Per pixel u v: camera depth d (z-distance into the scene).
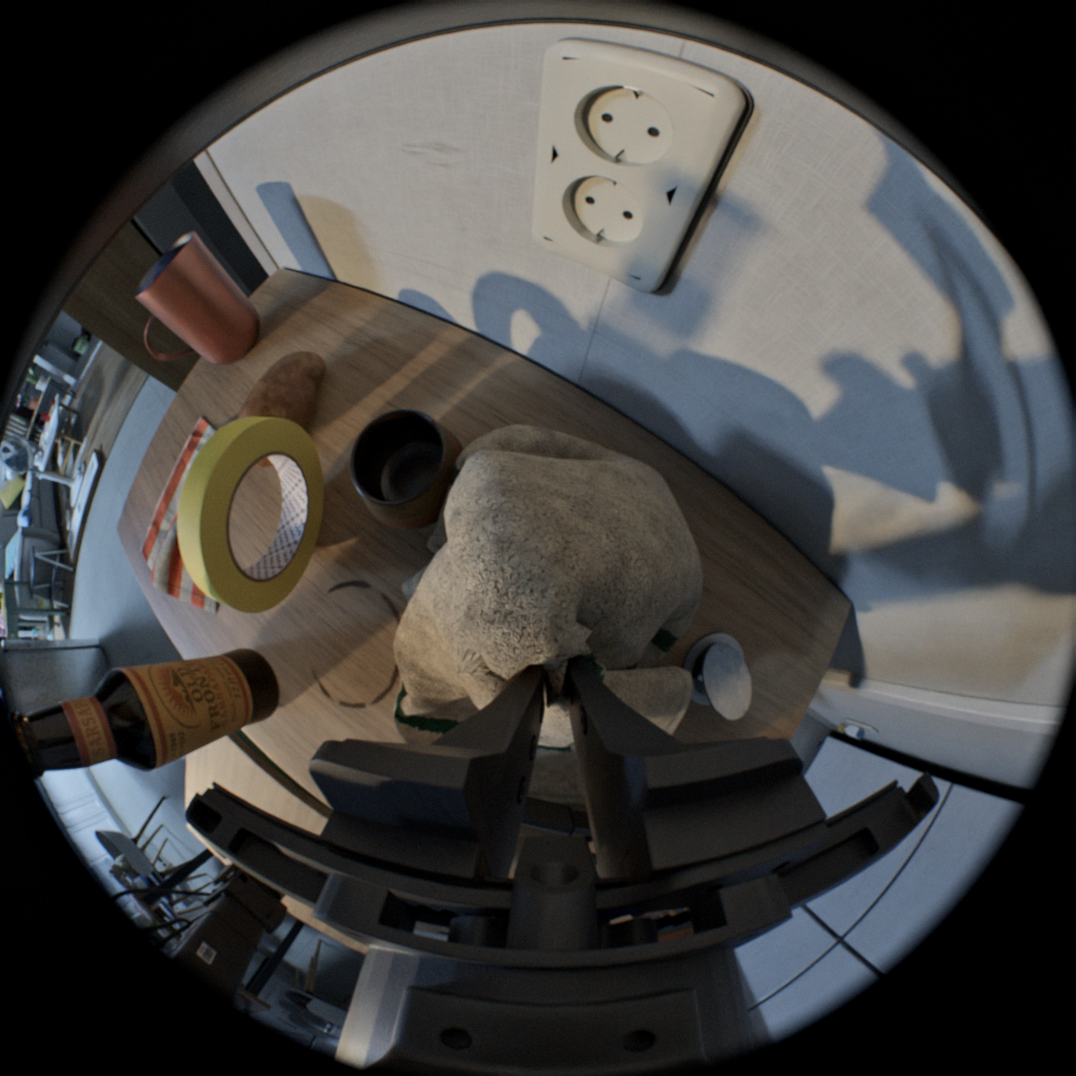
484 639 0.093
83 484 0.871
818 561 0.251
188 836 0.720
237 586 0.148
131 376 1.039
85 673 0.589
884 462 0.123
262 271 0.926
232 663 0.176
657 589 0.121
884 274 0.052
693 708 0.232
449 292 0.226
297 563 0.210
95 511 0.916
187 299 0.133
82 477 0.897
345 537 0.235
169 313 0.128
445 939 0.800
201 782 0.223
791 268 0.083
